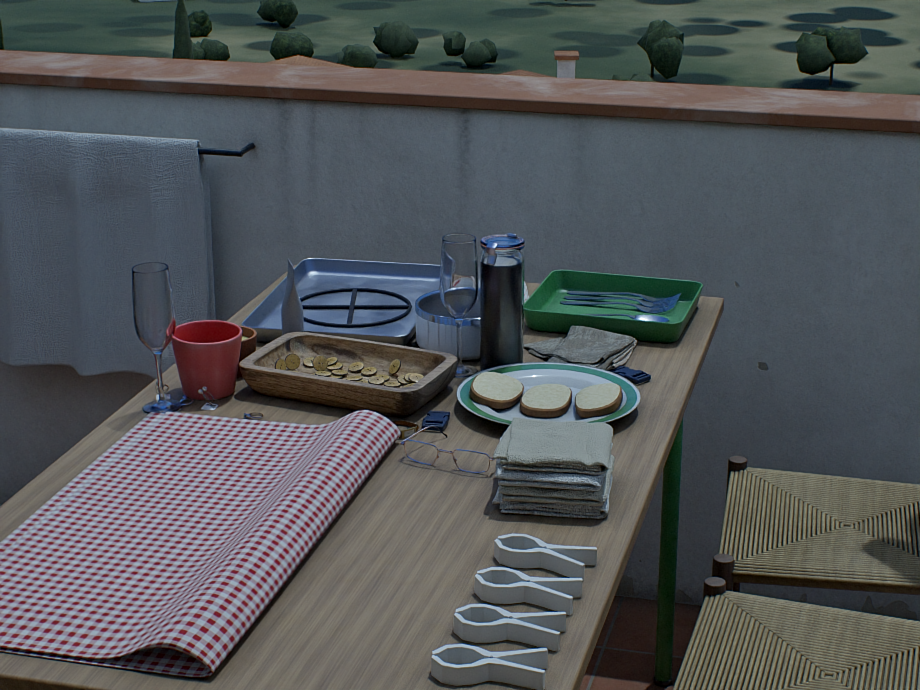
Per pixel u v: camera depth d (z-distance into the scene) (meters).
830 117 3.149
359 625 1.935
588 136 3.290
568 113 3.271
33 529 2.142
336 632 1.920
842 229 3.223
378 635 1.914
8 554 2.077
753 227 3.265
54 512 2.189
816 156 3.193
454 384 2.652
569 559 2.041
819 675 2.420
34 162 3.511
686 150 3.251
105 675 1.832
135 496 2.240
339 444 2.305
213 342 2.642
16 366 3.639
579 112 3.264
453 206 3.404
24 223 3.560
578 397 2.545
